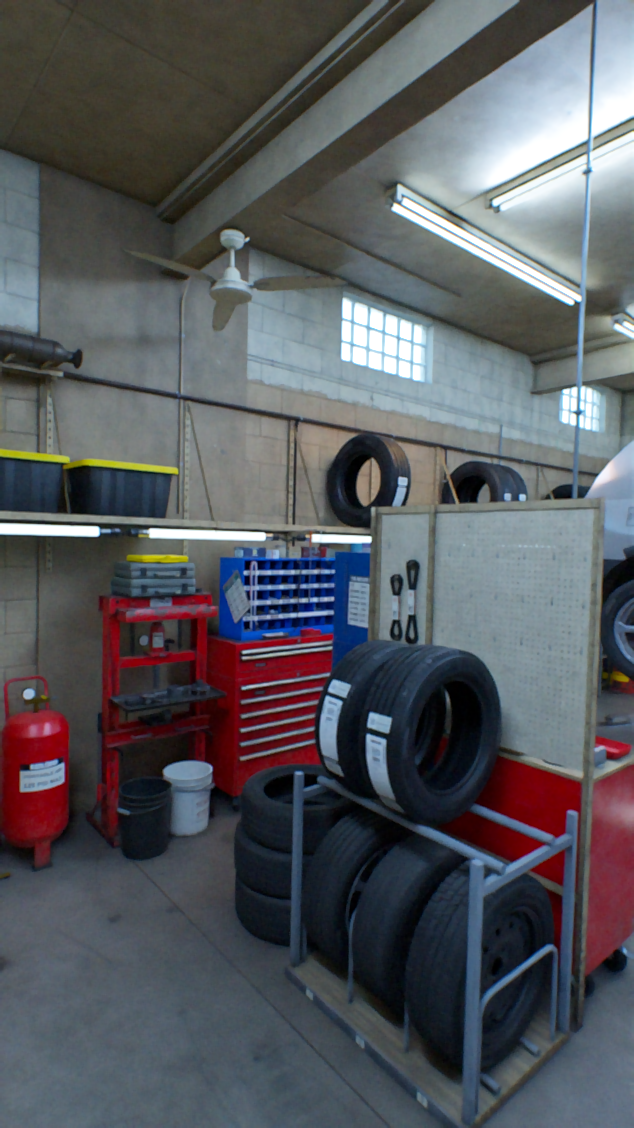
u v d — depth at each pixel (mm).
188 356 4335
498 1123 1915
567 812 2208
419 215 4044
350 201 4002
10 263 3595
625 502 3604
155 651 3805
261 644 4098
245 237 3668
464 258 4757
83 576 3938
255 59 2842
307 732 4394
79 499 3671
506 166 3597
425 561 2892
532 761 2495
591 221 4176
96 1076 2049
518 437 7048
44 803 3290
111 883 3196
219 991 2448
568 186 3780
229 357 4548
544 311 5784
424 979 1942
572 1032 2283
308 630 4409
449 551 2782
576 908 2356
